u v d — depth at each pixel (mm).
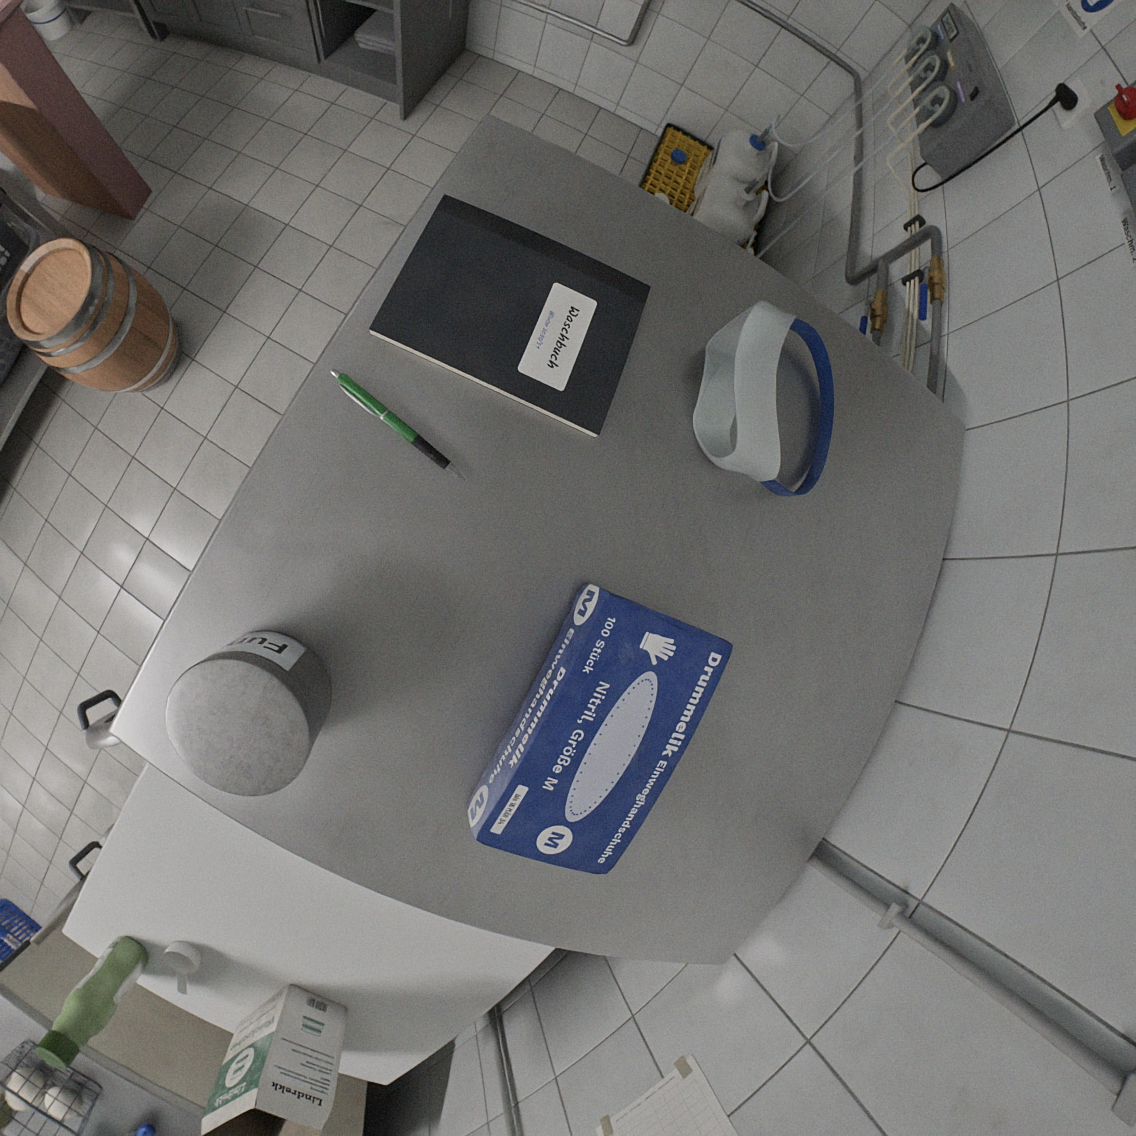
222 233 1793
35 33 984
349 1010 386
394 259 447
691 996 293
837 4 982
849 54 1099
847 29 1030
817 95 1315
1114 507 189
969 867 147
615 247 454
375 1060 342
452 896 307
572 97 1988
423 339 416
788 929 282
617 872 311
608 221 461
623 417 414
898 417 417
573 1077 264
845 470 403
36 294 1145
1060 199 337
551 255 437
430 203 462
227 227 1799
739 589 377
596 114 1966
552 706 303
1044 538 283
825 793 318
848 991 144
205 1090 240
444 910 303
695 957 269
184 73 2022
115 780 1286
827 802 315
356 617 372
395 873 314
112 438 1595
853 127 1157
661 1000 320
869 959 159
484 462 404
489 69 2020
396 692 358
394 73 1795
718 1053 179
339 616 372
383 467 402
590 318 423
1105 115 194
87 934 392
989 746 224
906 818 266
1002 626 295
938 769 272
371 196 1834
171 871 451
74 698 1358
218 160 1881
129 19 2165
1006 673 256
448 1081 375
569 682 307
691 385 422
